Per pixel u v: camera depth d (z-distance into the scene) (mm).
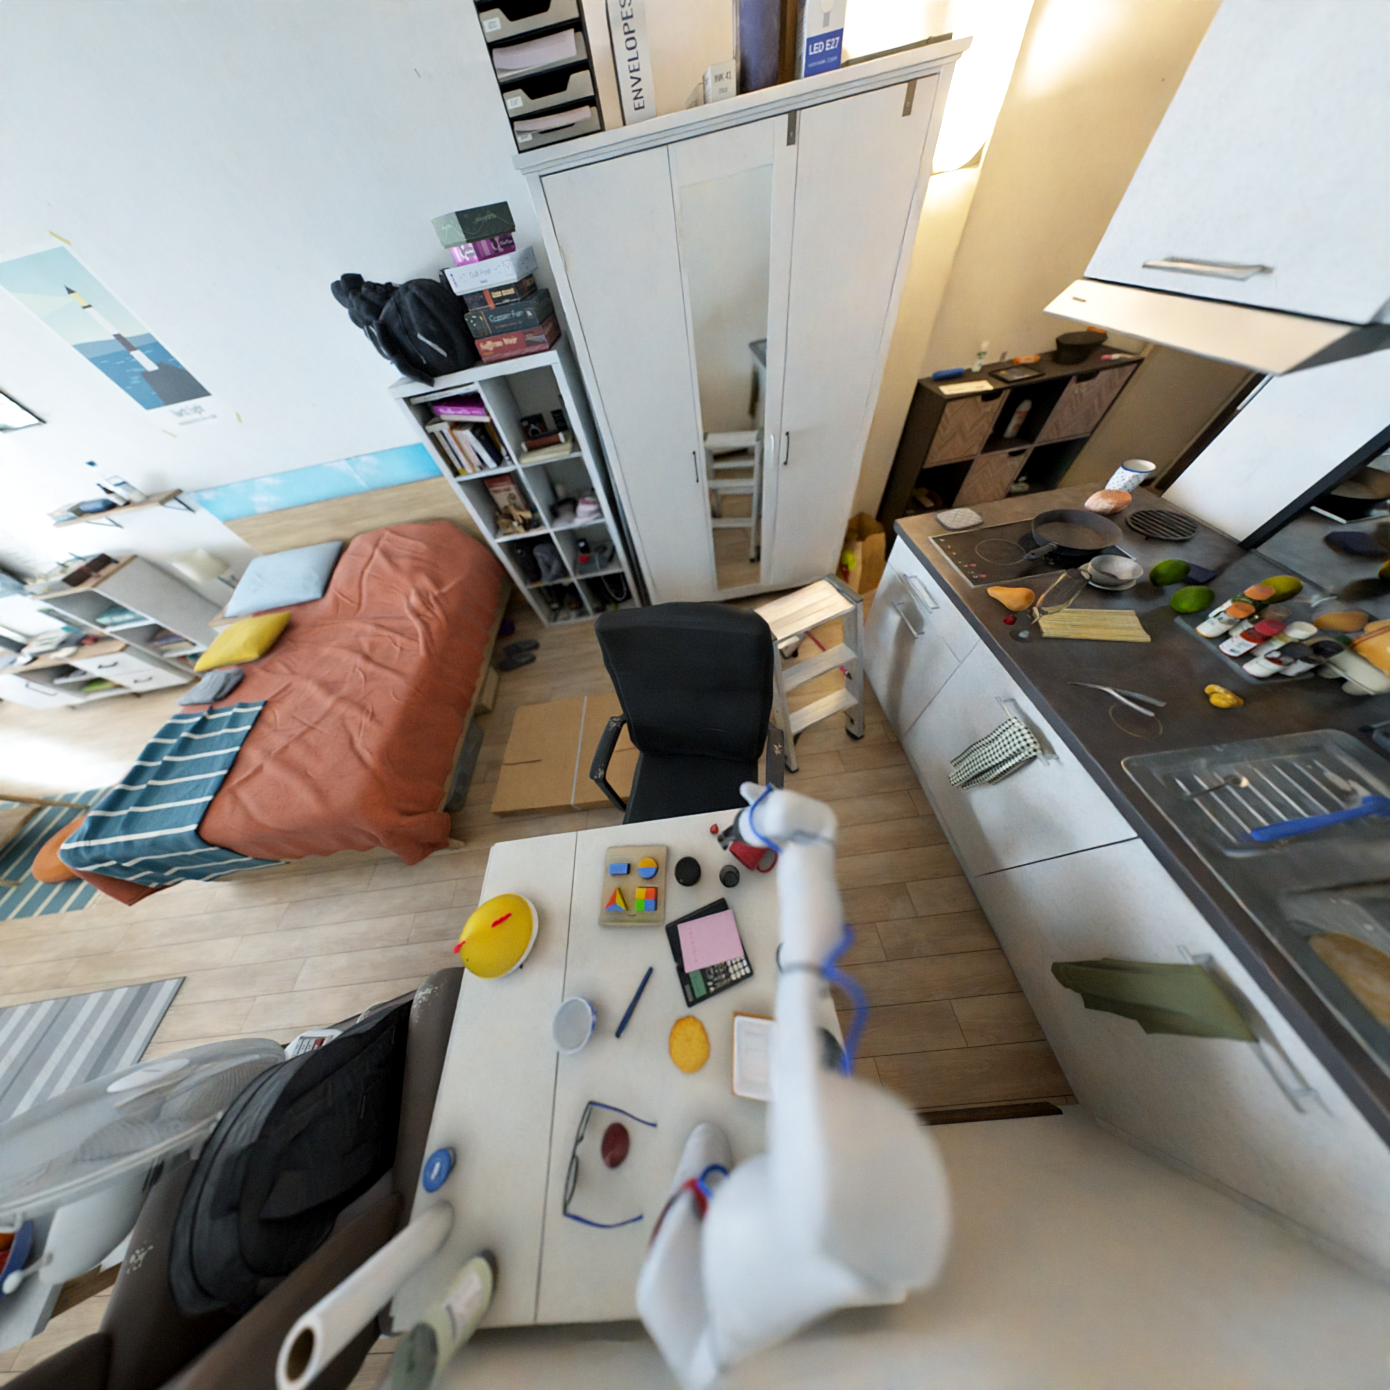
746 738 1181
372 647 1903
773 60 946
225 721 1716
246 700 1804
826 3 887
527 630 2736
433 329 1396
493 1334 620
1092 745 826
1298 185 585
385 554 2133
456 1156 708
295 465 2039
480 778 2046
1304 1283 551
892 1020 1248
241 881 1896
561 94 947
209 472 2026
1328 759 749
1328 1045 537
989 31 1179
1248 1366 466
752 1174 346
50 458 1906
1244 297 656
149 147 1240
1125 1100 883
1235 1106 673
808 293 1301
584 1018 795
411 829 1478
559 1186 667
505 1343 603
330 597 2122
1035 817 1011
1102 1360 490
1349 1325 495
